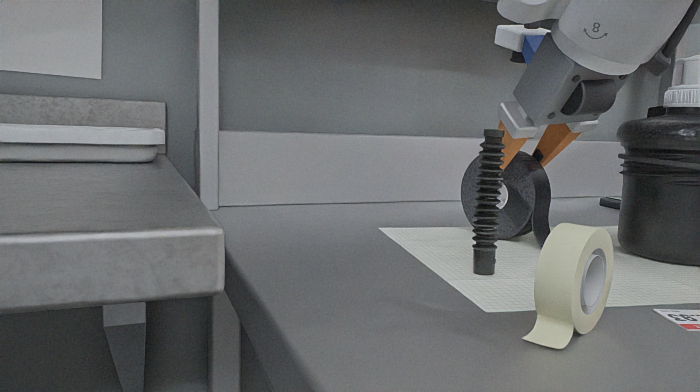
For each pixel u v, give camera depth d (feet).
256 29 2.082
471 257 1.371
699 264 1.346
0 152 1.409
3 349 1.898
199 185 1.895
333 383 0.682
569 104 1.273
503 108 1.387
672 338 0.877
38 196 0.878
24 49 1.787
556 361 0.772
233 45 2.057
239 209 1.977
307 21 2.156
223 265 0.703
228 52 2.054
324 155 2.145
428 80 2.410
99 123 1.874
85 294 0.638
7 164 1.385
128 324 0.853
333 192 2.183
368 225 1.759
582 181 2.708
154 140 1.547
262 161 2.050
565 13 1.158
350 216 1.917
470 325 0.901
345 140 2.171
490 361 0.764
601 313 0.924
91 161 1.506
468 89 2.500
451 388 0.681
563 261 0.831
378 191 2.263
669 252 1.354
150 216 0.740
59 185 1.021
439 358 0.767
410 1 2.321
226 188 2.011
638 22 1.060
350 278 1.148
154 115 1.940
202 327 2.167
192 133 2.044
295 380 0.755
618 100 2.880
